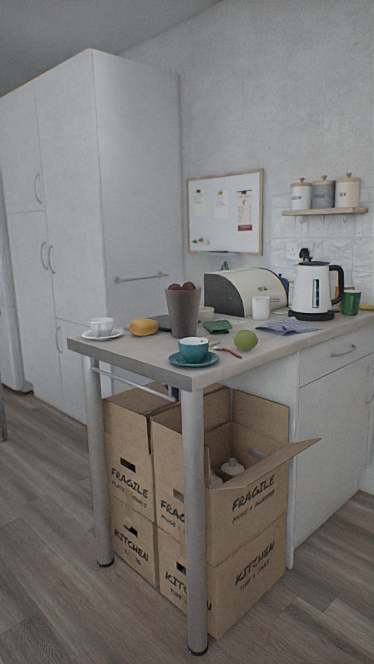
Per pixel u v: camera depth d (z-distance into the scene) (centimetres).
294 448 141.1
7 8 226.1
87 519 197.9
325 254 206.2
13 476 234.1
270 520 151.1
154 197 253.6
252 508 142.4
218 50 231.0
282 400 154.9
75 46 275.0
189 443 118.5
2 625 145.7
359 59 181.5
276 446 156.5
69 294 267.6
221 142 239.9
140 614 148.5
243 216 236.2
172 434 135.8
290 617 146.0
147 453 148.1
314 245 209.5
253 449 168.9
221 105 235.6
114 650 136.1
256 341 130.7
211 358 121.3
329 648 135.0
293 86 204.3
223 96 233.7
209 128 244.2
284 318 175.8
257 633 140.6
